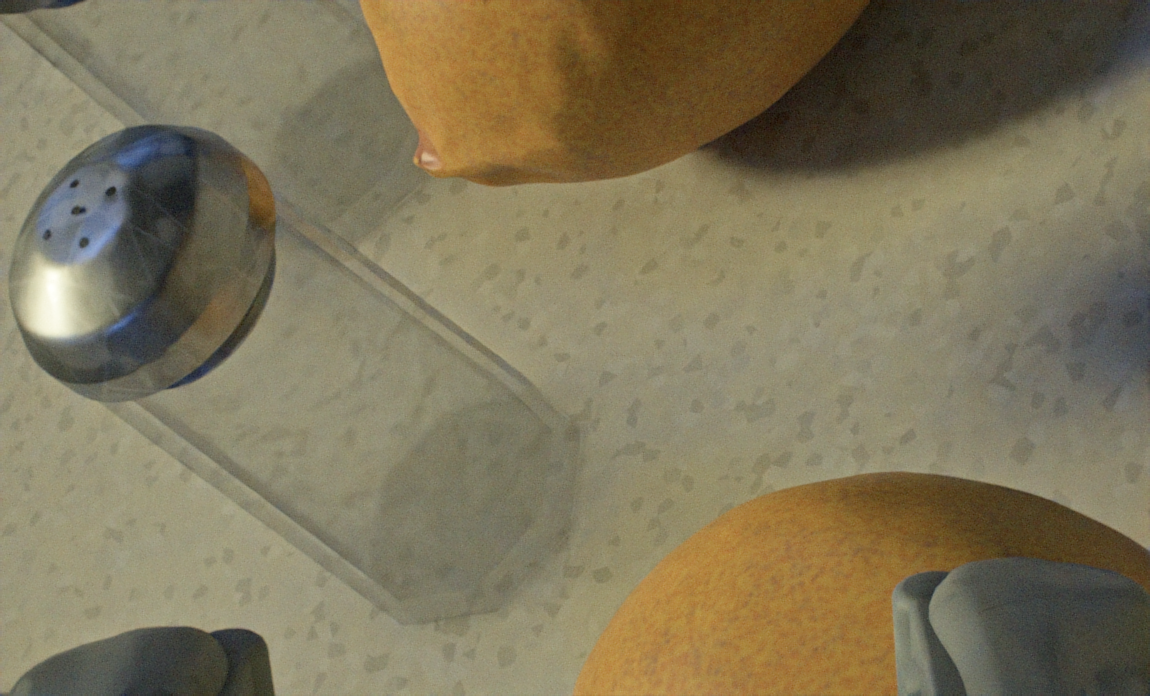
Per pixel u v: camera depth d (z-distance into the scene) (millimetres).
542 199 484
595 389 459
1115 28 435
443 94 435
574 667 436
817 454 429
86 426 520
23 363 538
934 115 447
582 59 424
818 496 346
